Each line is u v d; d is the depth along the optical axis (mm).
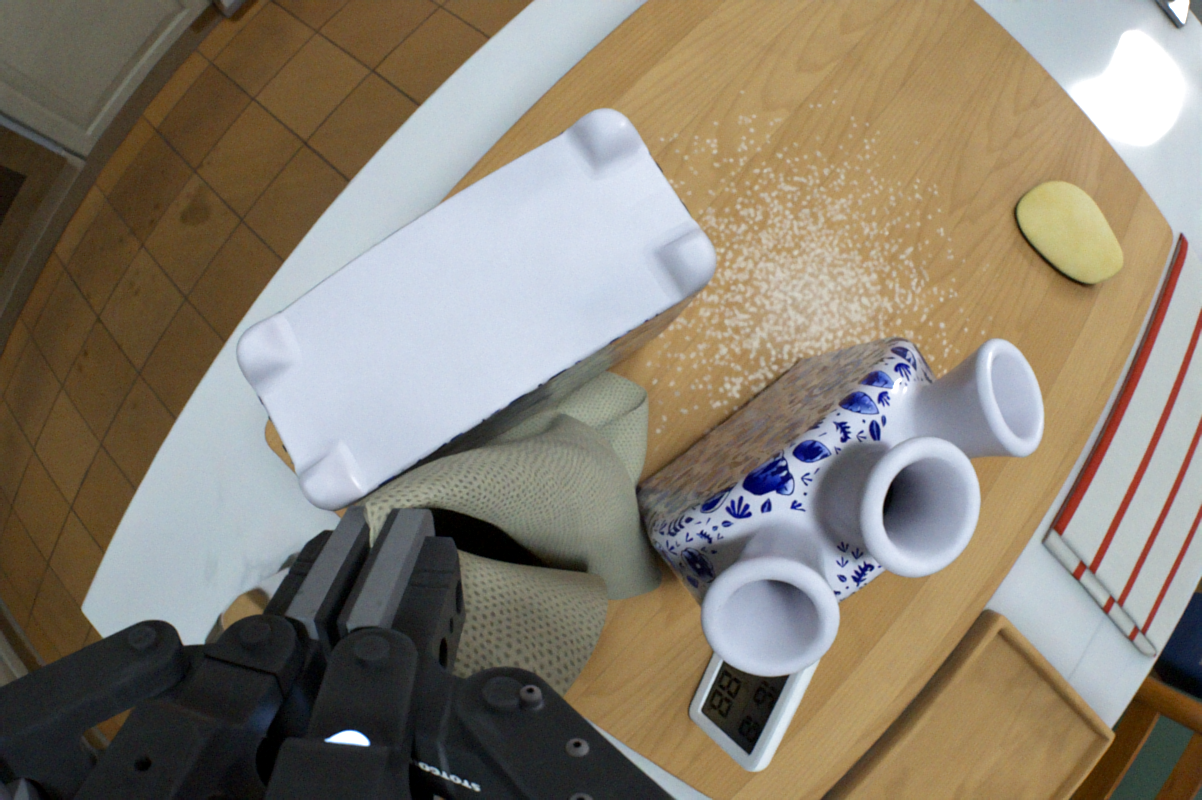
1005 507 406
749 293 398
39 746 50
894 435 226
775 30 404
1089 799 476
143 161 1134
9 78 652
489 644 128
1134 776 900
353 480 181
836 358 314
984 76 411
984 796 416
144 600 394
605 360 253
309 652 84
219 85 1145
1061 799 403
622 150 183
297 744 57
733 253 399
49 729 52
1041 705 419
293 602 88
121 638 71
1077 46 438
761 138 401
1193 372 431
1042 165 412
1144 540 426
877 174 405
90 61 827
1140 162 438
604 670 392
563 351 186
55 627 1102
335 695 70
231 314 1143
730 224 399
